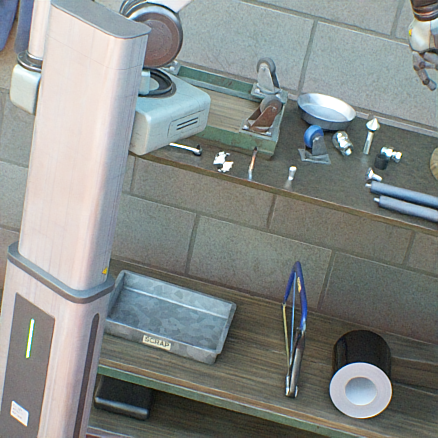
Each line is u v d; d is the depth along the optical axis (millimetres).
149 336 2901
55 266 2225
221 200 3310
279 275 3384
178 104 2200
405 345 3030
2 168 3370
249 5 3061
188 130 2247
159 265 3428
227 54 3127
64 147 2128
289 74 3125
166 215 3356
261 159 2655
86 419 2391
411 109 3116
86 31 2023
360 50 3069
